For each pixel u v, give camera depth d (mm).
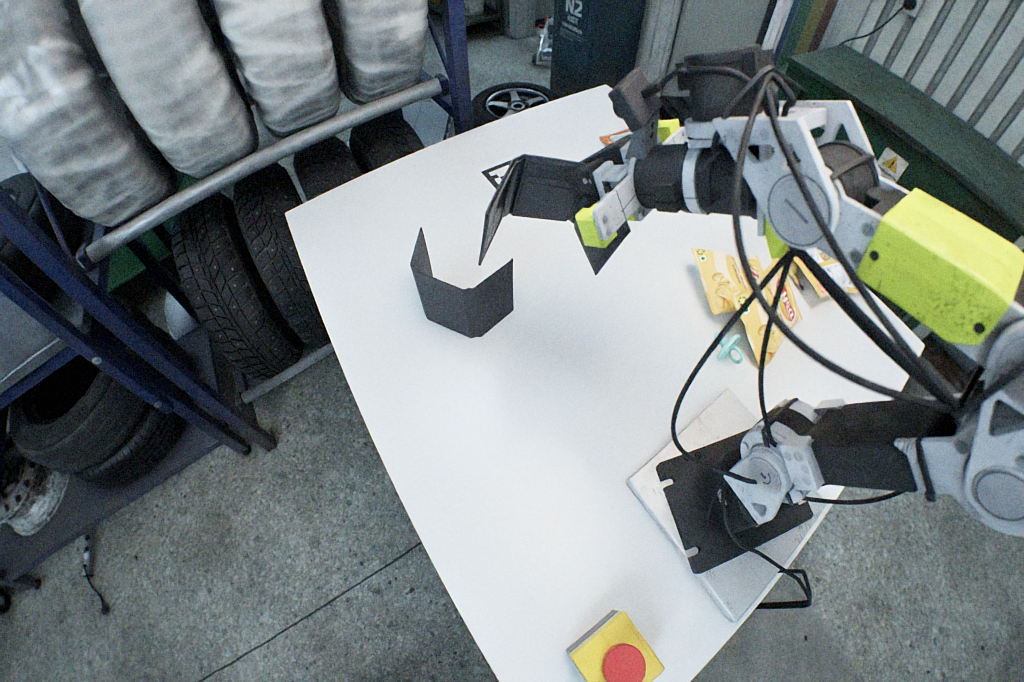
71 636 896
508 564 425
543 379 548
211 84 578
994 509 151
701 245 690
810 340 586
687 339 585
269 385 1272
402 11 701
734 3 2180
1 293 493
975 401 148
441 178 776
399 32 732
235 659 957
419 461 486
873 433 239
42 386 979
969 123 1053
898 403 247
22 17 346
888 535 1153
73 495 1018
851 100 1004
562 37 2161
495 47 3104
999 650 879
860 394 534
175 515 1169
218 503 1208
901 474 213
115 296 1069
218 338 954
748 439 354
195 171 704
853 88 1028
